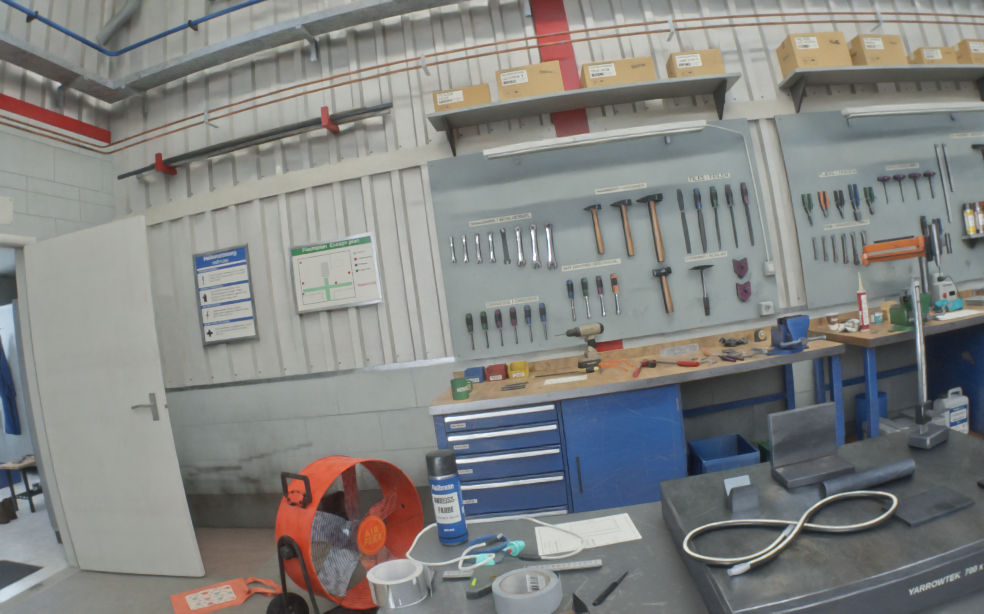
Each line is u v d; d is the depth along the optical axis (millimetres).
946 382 2716
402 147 3461
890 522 708
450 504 1184
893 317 2453
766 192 3183
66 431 2796
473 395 2772
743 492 916
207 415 3607
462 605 913
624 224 3211
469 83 3407
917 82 3006
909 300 2274
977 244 2924
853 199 3028
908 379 3023
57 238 2805
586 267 3271
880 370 3053
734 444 2928
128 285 2781
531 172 3307
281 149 3534
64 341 2799
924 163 2977
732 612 613
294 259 3508
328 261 3479
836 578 614
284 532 2089
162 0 3671
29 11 2721
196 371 3654
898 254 2692
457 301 3366
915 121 2980
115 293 2785
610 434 2553
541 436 2594
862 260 2908
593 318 3268
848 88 3095
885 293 3029
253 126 3557
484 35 3393
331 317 3522
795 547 731
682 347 3078
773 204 3164
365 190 3458
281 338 3567
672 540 1032
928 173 2942
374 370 3451
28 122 2877
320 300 3487
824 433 1019
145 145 3692
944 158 2953
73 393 2794
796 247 3161
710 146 3172
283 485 2146
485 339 3347
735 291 3161
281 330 3567
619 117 3258
